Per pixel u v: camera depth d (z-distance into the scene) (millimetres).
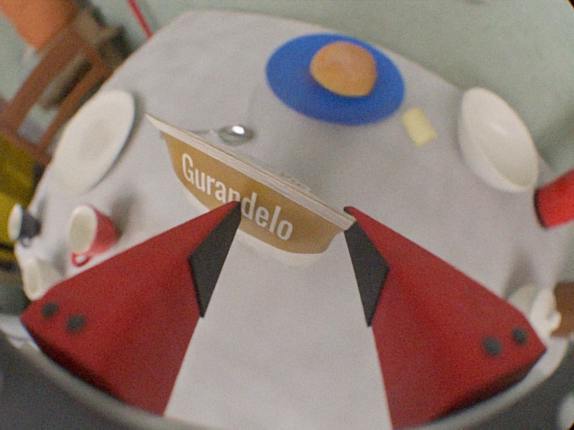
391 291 52
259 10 383
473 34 203
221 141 288
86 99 927
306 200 87
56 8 293
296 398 206
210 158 107
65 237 273
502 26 150
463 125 206
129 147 301
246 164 89
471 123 254
